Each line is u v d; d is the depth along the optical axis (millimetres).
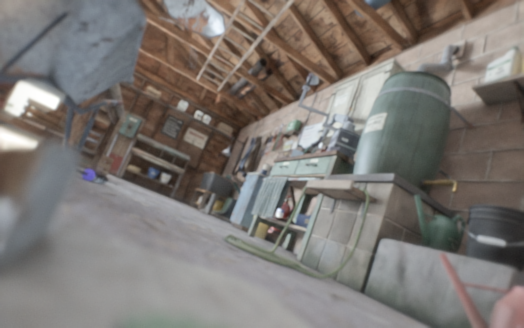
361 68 3571
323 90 4017
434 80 1756
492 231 1116
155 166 6380
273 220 2665
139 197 2152
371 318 767
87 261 358
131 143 6035
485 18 2061
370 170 1731
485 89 1672
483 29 2043
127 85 5889
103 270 351
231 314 381
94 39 878
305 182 2676
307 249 1900
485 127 1761
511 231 1077
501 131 1661
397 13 2681
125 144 6001
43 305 217
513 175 1513
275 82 5193
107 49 929
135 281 360
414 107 1687
